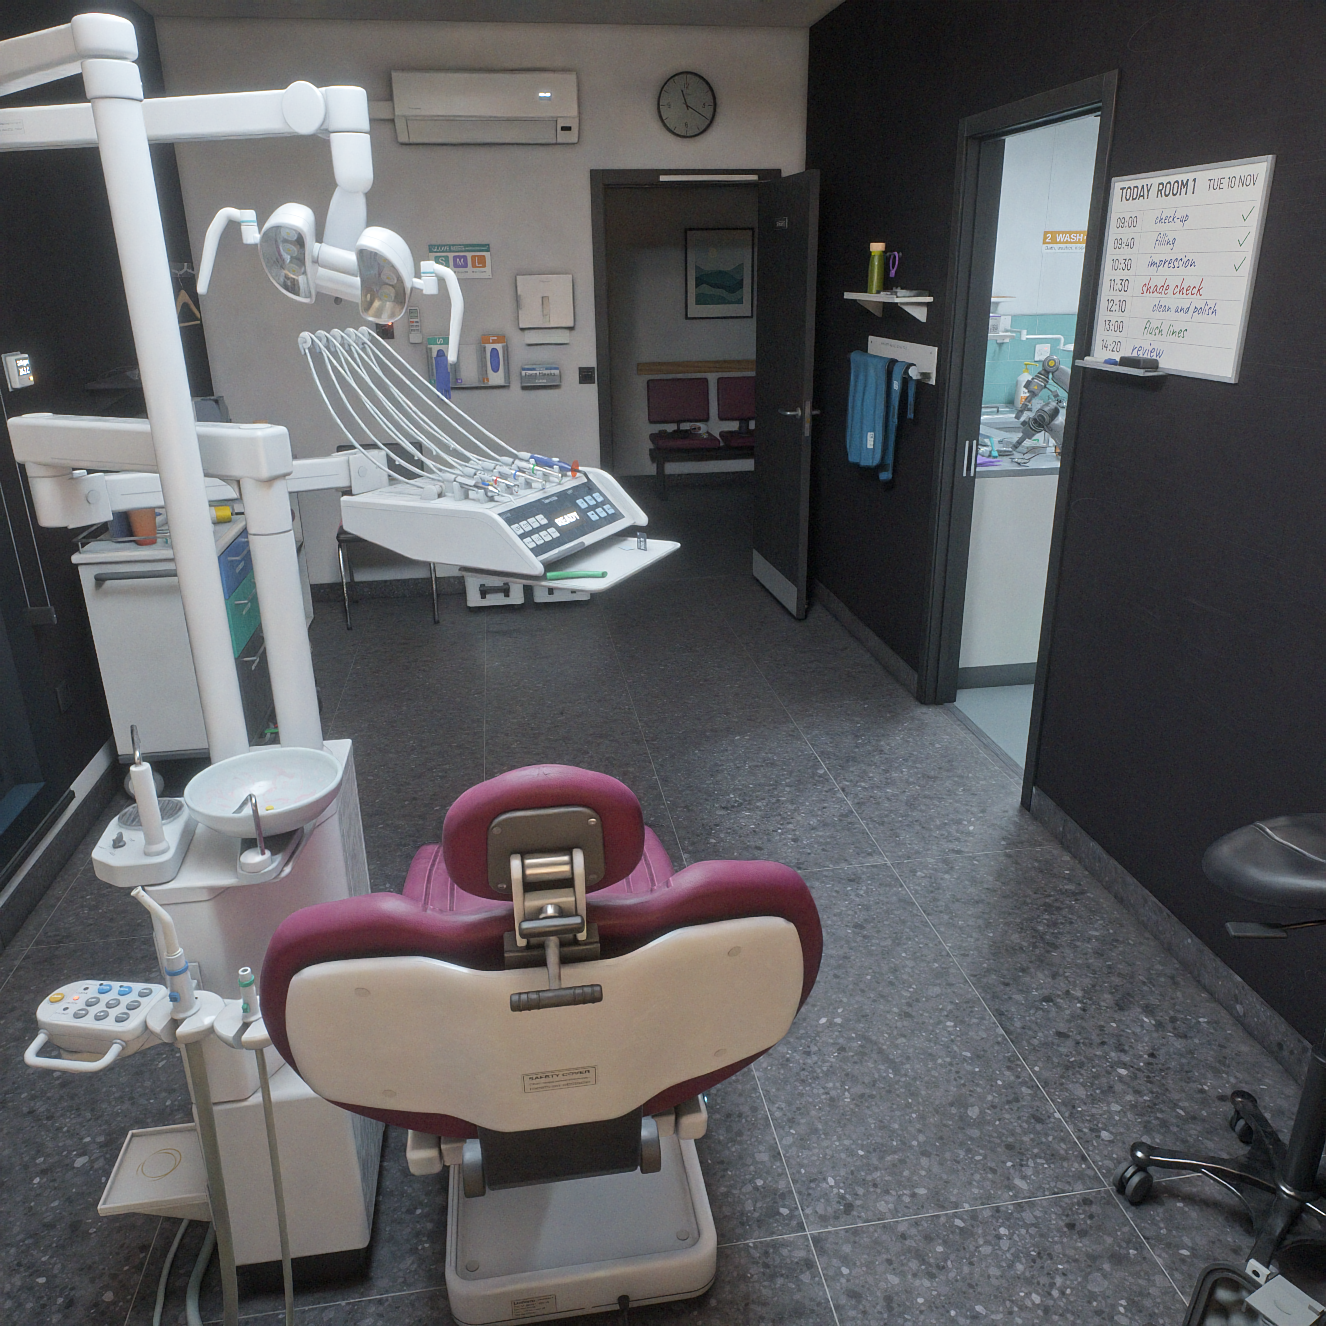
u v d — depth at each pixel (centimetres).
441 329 533.5
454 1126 135.4
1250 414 229.8
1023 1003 253.4
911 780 363.4
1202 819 255.5
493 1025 111.6
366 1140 185.1
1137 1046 239.0
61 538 335.2
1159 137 254.1
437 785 365.1
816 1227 195.4
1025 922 284.4
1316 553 213.7
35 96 338.4
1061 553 310.8
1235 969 247.2
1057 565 312.4
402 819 342.9
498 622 532.4
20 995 261.8
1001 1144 213.1
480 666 473.9
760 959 120.1
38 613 305.0
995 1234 193.4
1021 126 323.5
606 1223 187.1
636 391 824.6
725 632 512.7
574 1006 111.6
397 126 485.6
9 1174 209.7
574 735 402.4
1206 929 256.8
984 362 380.9
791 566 528.3
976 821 336.1
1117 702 288.3
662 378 824.3
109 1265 190.1
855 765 374.9
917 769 371.2
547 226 524.7
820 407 535.9
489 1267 179.2
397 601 568.7
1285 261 216.7
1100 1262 187.7
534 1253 181.6
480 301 531.8
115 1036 140.1
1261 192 220.9
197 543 165.5
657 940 112.8
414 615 545.2
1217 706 247.2
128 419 179.7
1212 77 234.4
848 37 459.9
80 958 275.7
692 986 118.7
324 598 570.0
